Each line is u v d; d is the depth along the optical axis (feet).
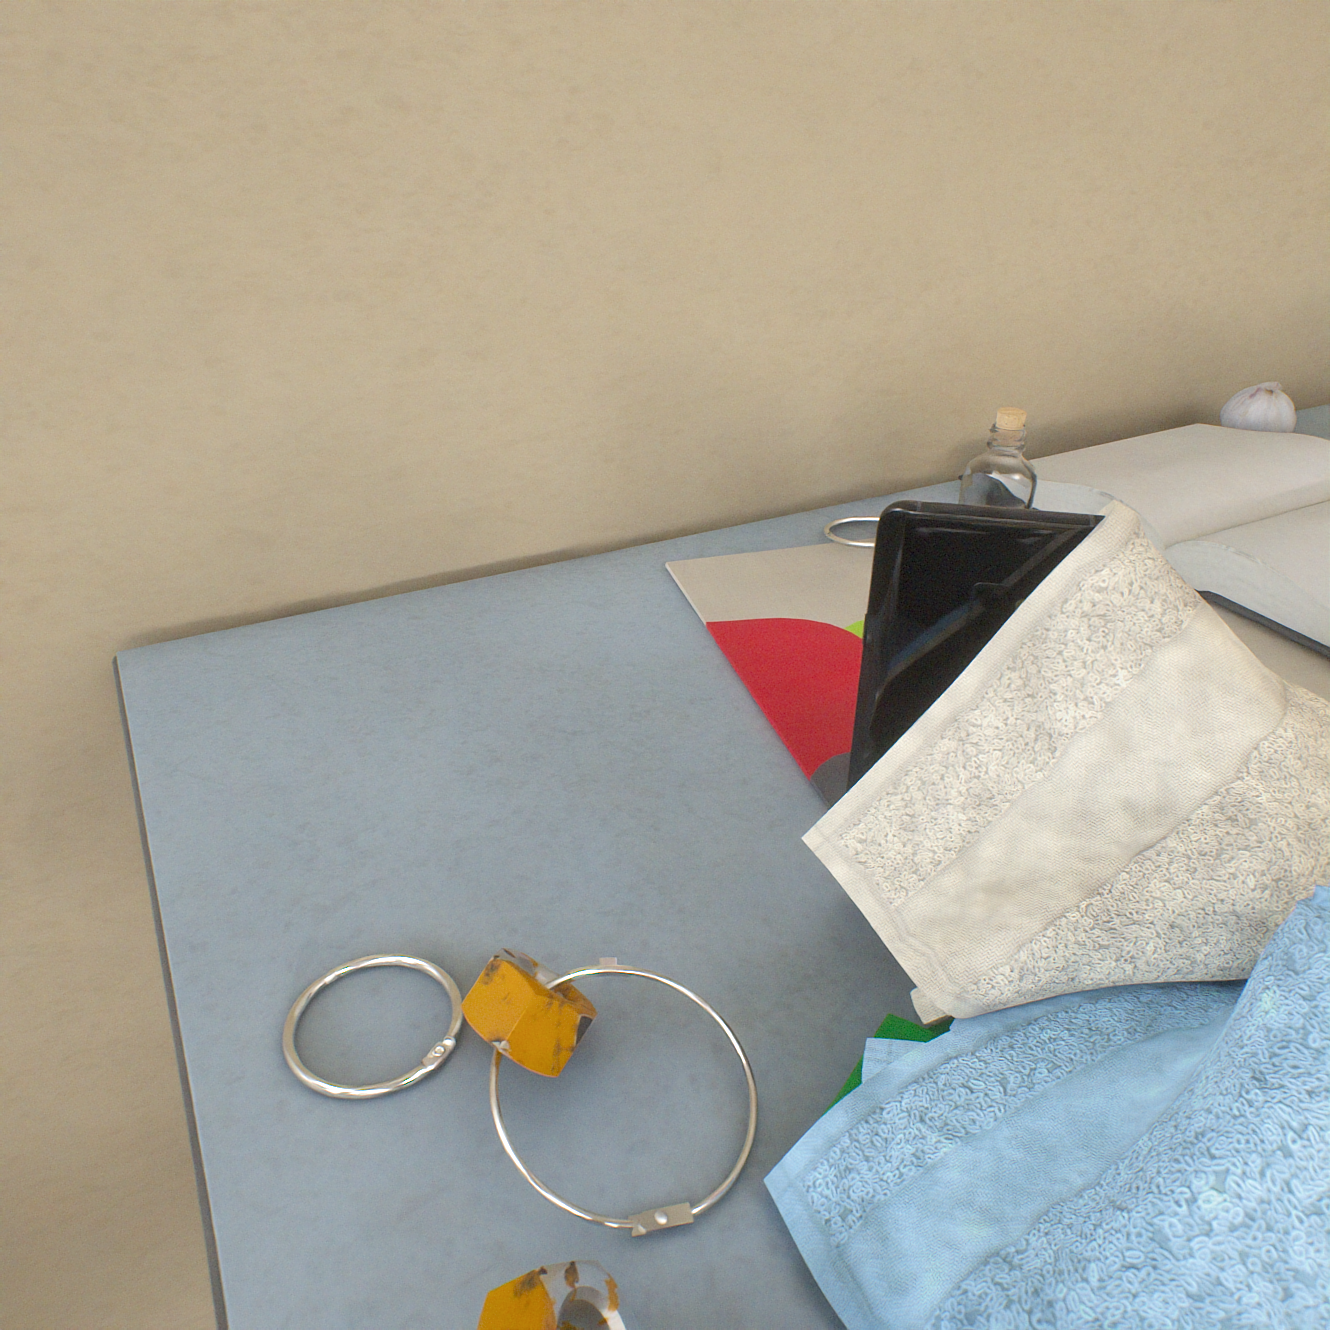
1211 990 1.065
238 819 1.504
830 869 1.178
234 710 1.734
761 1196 1.037
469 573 2.216
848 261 2.302
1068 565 1.074
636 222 2.054
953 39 2.187
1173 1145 0.829
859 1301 0.915
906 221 2.324
